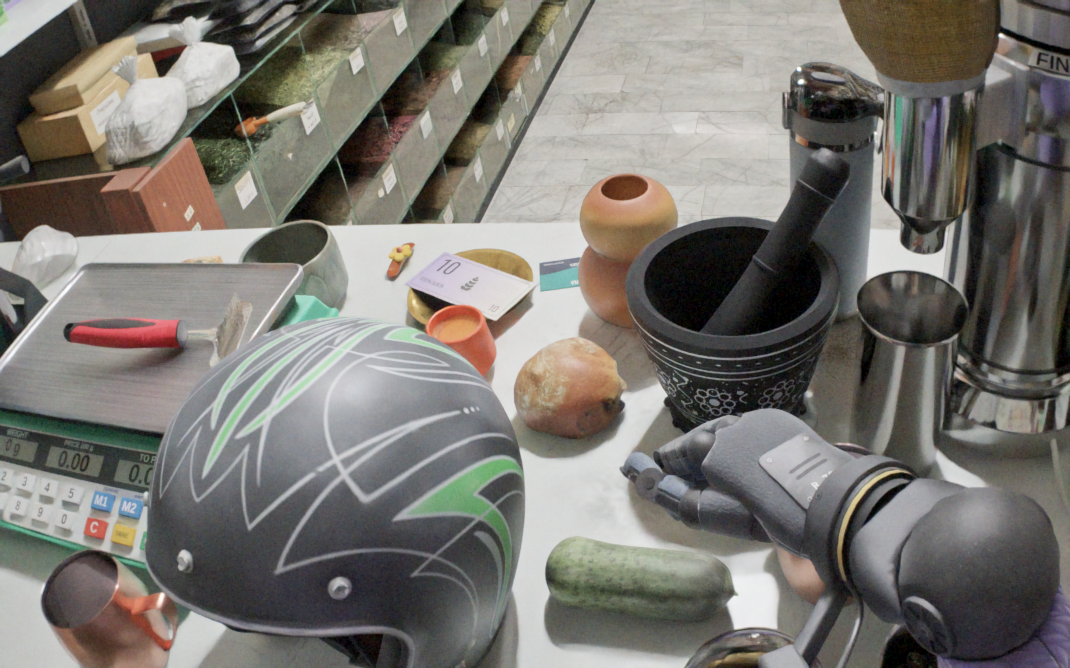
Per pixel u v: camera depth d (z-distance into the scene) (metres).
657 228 0.826
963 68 0.467
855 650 0.609
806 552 0.403
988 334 0.671
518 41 3.536
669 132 3.186
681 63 3.632
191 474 0.505
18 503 0.794
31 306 0.976
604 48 3.873
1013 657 0.307
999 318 0.654
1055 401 0.670
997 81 0.511
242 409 0.516
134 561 0.735
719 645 0.575
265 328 0.834
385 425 0.524
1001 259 0.622
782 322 0.799
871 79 3.302
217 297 0.891
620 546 0.666
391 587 0.512
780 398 0.721
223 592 0.491
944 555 0.310
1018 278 0.620
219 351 0.795
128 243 1.267
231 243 1.201
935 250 0.581
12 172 0.852
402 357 0.569
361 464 0.507
